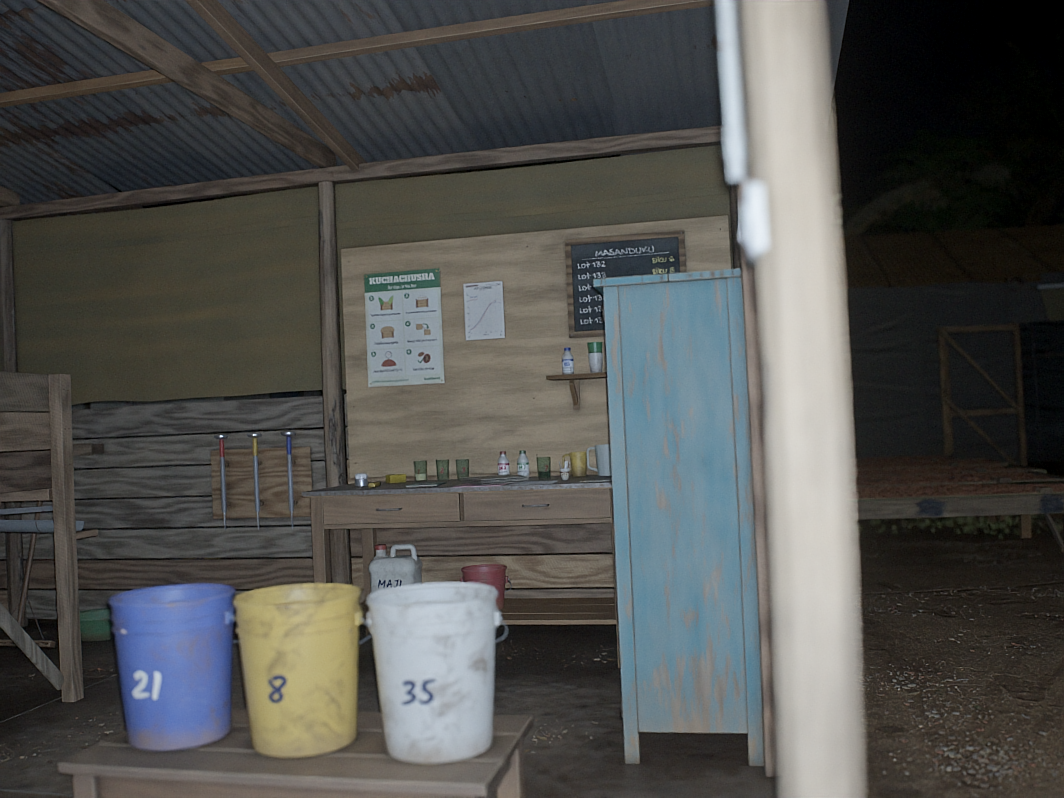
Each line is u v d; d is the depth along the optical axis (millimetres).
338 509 4424
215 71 4322
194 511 5389
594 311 4902
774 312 1184
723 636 2920
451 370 5067
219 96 4120
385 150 5285
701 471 2942
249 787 2189
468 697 2214
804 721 1161
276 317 5310
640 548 2978
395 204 5177
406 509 4355
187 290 5429
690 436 2951
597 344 4777
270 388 5310
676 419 2961
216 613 2408
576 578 4927
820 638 1152
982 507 6494
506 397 5002
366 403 5164
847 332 13477
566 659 4343
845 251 14767
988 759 2818
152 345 5477
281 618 2253
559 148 4958
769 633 2800
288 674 2258
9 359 5630
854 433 13448
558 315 4952
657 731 2958
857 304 13461
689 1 3869
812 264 1164
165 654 2332
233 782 2163
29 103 4703
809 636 1158
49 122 4928
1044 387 16759
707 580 2933
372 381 5155
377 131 5081
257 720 2296
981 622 4643
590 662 4267
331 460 5179
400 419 5122
